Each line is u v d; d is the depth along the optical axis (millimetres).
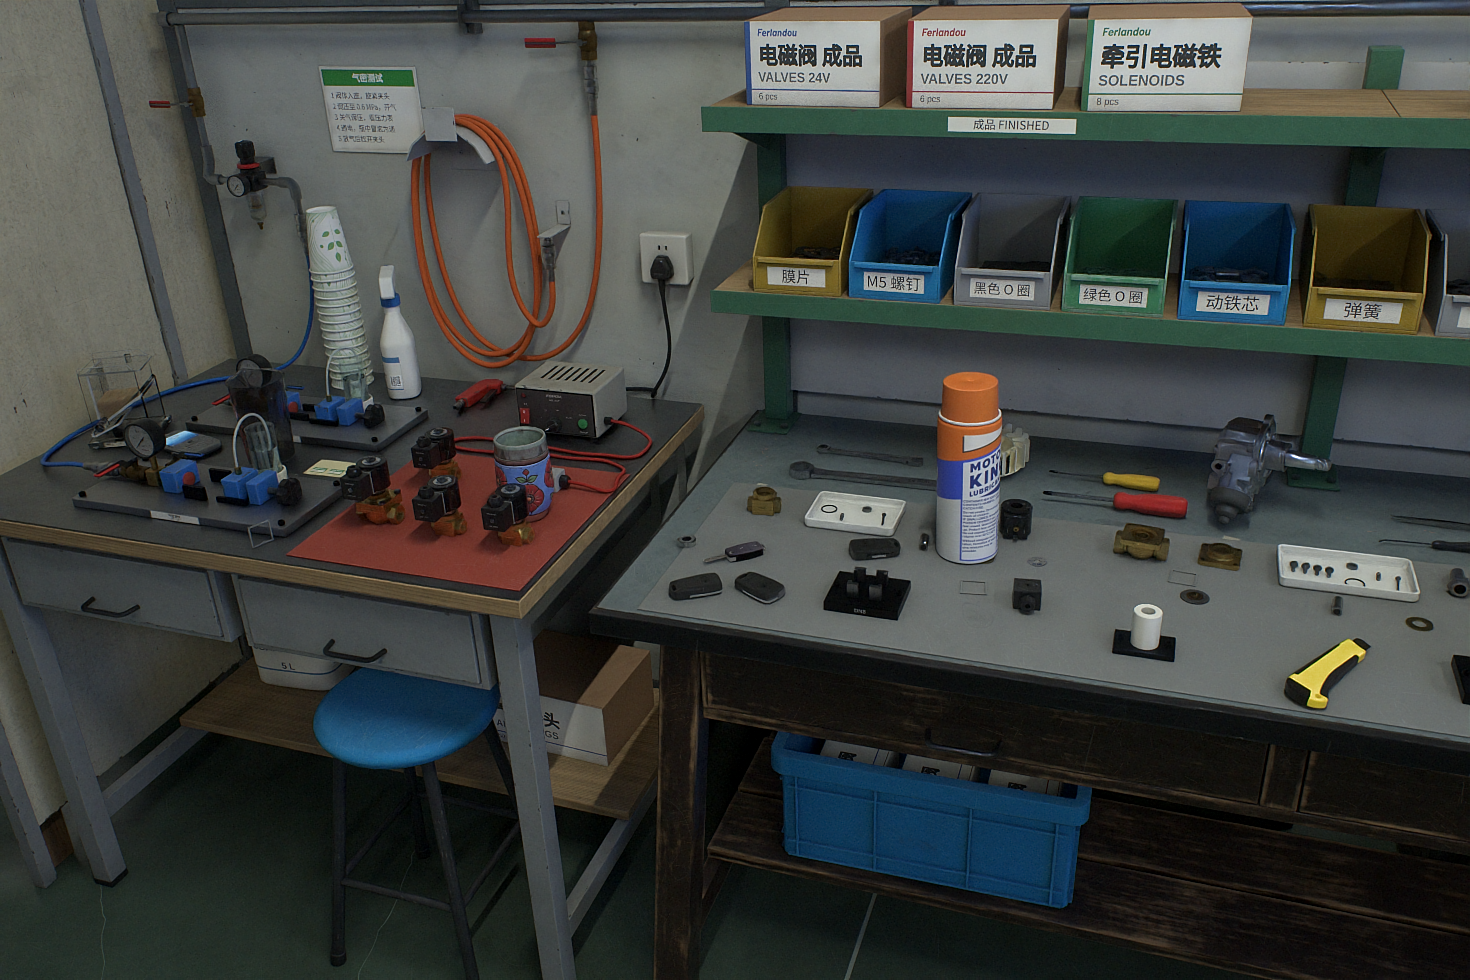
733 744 2627
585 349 2305
